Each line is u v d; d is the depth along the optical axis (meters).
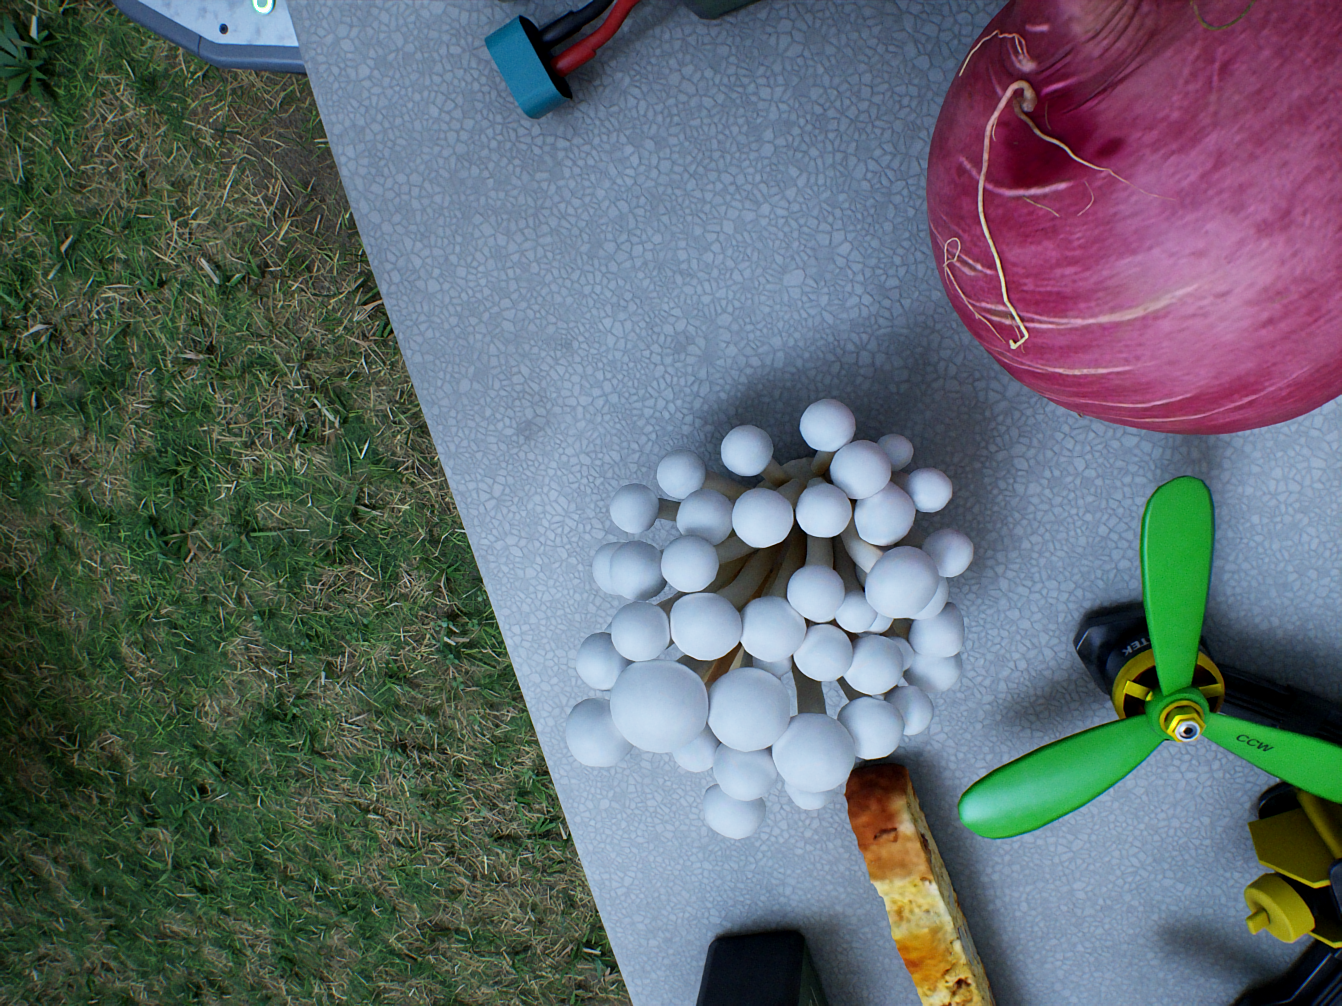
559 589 0.284
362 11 0.234
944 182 0.167
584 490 0.271
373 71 0.239
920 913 0.272
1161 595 0.213
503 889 1.333
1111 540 0.247
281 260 1.053
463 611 1.177
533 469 0.271
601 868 0.320
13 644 1.353
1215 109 0.128
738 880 0.311
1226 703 0.245
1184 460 0.237
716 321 0.246
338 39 0.238
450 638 1.179
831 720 0.207
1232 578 0.245
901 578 0.189
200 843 1.423
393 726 1.263
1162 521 0.208
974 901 0.297
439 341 0.262
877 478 0.191
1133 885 0.284
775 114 0.226
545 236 0.246
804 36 0.218
